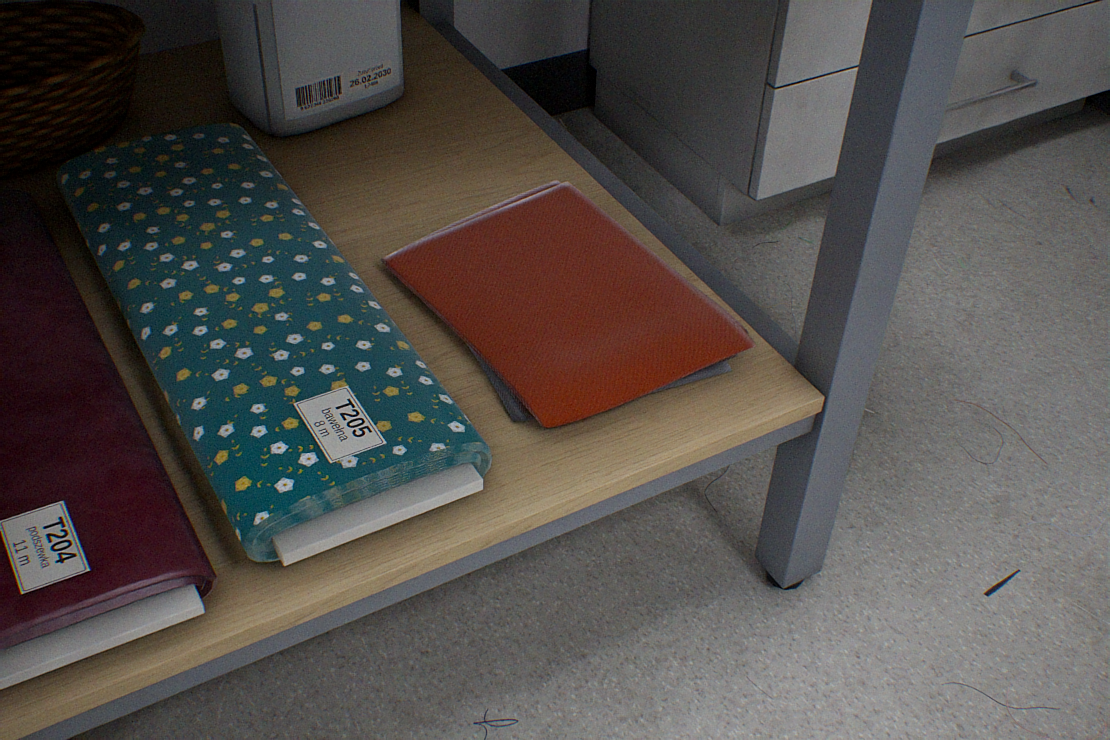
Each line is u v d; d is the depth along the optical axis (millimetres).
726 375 1124
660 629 1257
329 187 1326
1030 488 1424
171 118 1419
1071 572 1333
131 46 1319
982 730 1183
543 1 1873
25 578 851
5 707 843
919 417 1506
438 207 1306
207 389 998
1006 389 1550
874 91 936
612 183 1385
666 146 1848
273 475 925
